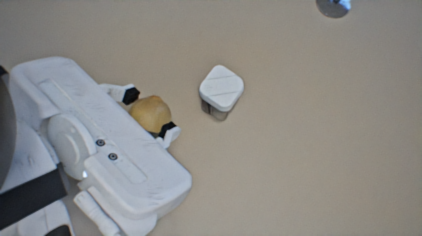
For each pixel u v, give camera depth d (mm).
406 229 488
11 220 207
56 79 319
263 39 566
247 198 493
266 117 528
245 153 511
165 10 575
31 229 226
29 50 546
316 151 516
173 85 538
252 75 547
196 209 486
